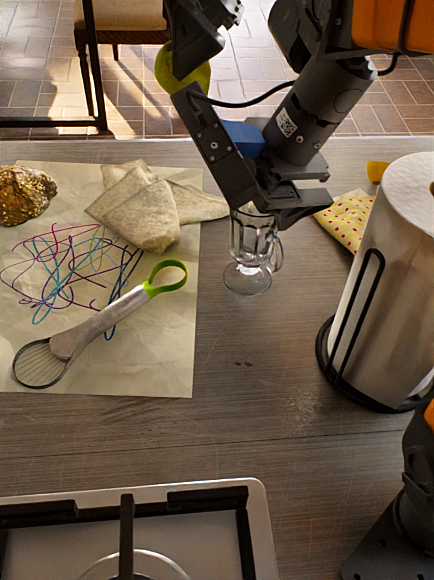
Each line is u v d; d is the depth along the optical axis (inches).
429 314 17.84
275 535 19.46
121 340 24.78
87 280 27.11
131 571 16.76
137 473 20.73
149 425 22.08
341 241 29.23
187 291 26.95
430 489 16.16
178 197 31.24
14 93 107.83
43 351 24.17
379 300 19.39
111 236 29.31
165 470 20.86
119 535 18.98
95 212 30.32
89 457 21.06
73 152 34.31
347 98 18.05
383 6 13.80
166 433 21.88
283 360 24.53
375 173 32.62
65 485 20.29
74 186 31.99
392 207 17.11
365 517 20.04
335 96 17.96
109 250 28.60
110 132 100.37
